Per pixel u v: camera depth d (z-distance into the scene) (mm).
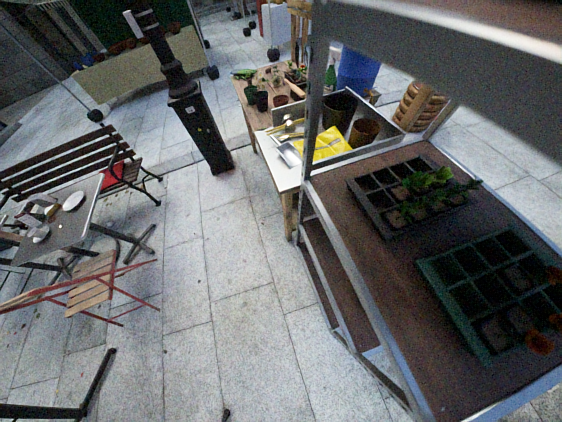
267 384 968
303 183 509
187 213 1727
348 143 708
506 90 73
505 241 327
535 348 184
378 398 859
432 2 122
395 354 279
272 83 1084
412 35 105
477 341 239
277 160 734
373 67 1222
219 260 1423
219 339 1128
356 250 387
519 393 222
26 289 1547
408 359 274
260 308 1195
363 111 724
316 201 464
